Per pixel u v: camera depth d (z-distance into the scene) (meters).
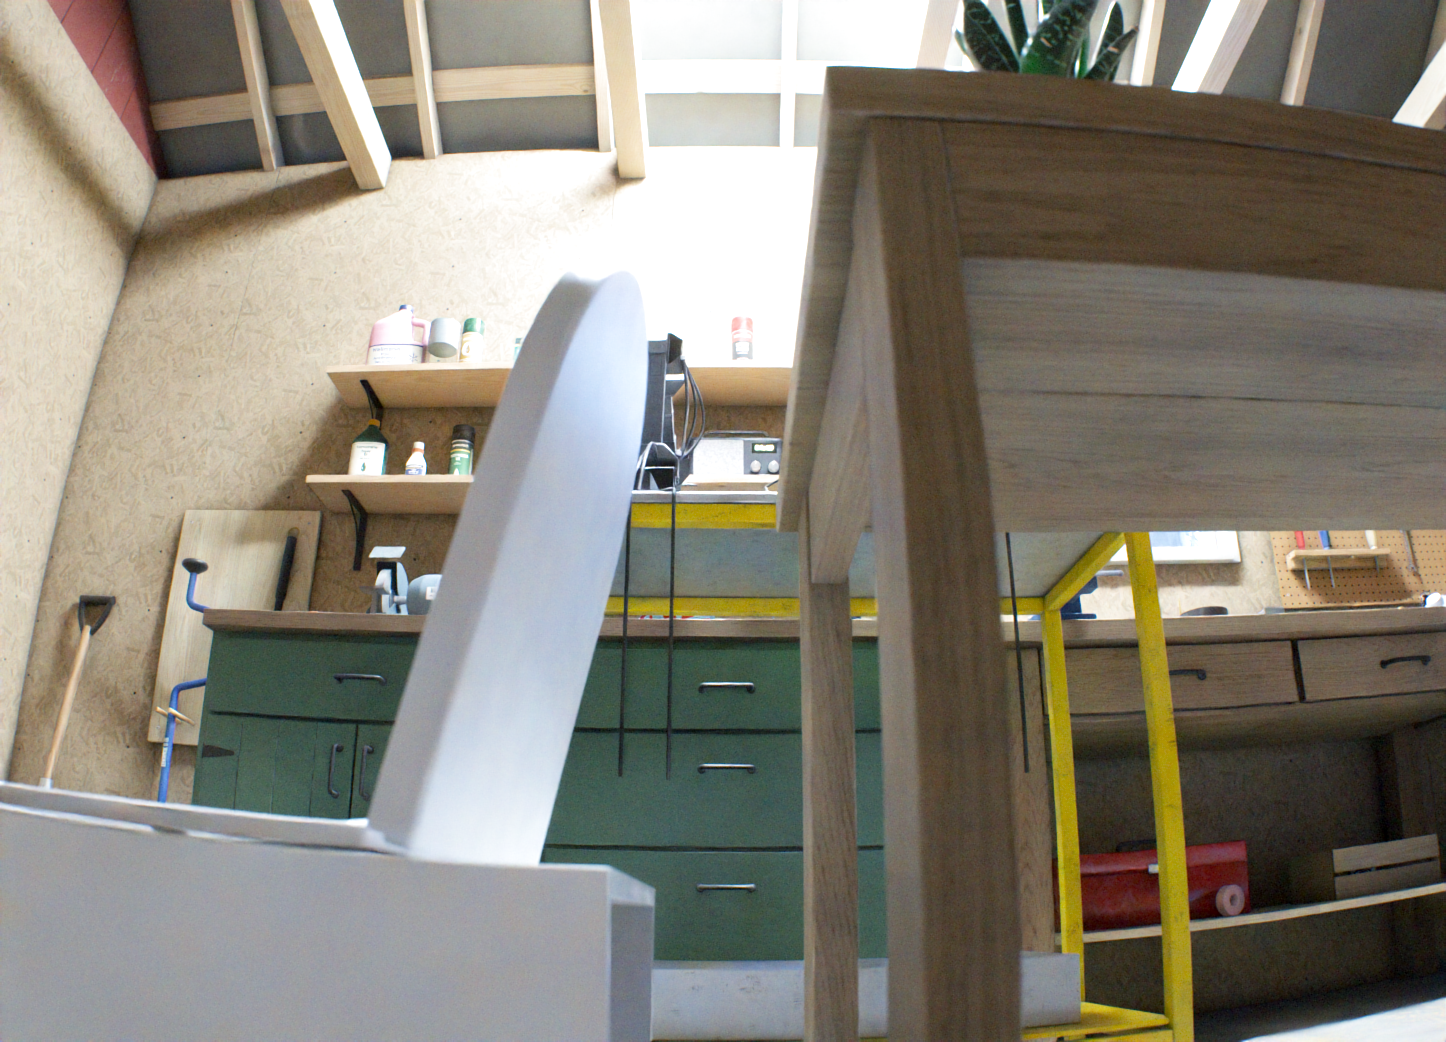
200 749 2.009
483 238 3.235
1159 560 2.744
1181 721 2.068
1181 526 1.031
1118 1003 2.305
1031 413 0.808
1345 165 0.502
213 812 0.444
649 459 1.764
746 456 2.758
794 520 1.022
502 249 3.216
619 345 0.661
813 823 0.832
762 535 1.608
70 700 2.559
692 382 1.889
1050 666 1.837
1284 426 0.814
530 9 3.131
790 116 3.278
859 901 1.869
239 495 2.892
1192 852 2.063
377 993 0.410
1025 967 1.302
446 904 0.424
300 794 1.955
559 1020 0.406
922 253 0.473
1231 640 2.053
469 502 0.497
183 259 3.248
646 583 1.829
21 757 2.572
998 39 0.706
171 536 2.843
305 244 3.251
